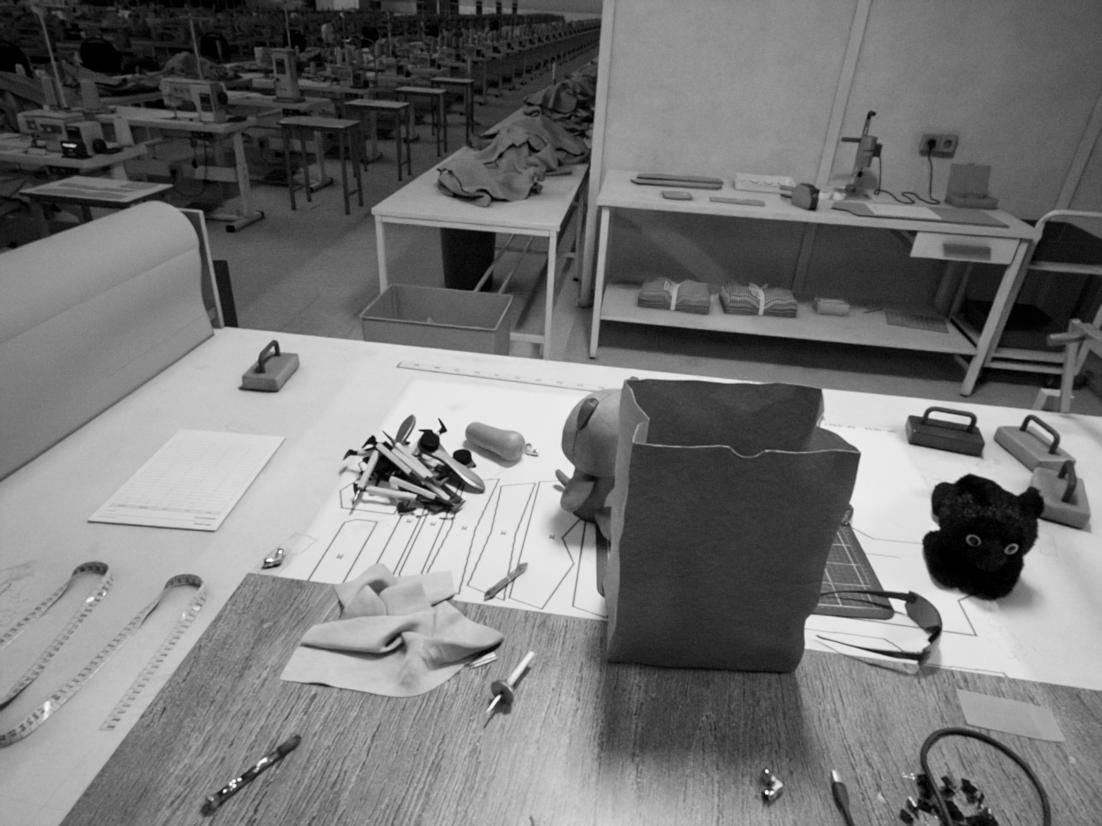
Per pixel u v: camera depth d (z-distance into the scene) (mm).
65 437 1405
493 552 1176
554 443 1481
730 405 955
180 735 863
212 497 1260
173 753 842
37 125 4106
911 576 1179
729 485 829
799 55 3784
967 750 900
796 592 912
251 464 1353
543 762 854
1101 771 886
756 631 948
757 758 874
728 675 981
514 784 828
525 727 894
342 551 1161
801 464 811
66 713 883
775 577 903
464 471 1324
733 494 840
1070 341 1546
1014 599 1145
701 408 959
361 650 971
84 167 4021
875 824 811
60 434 1393
